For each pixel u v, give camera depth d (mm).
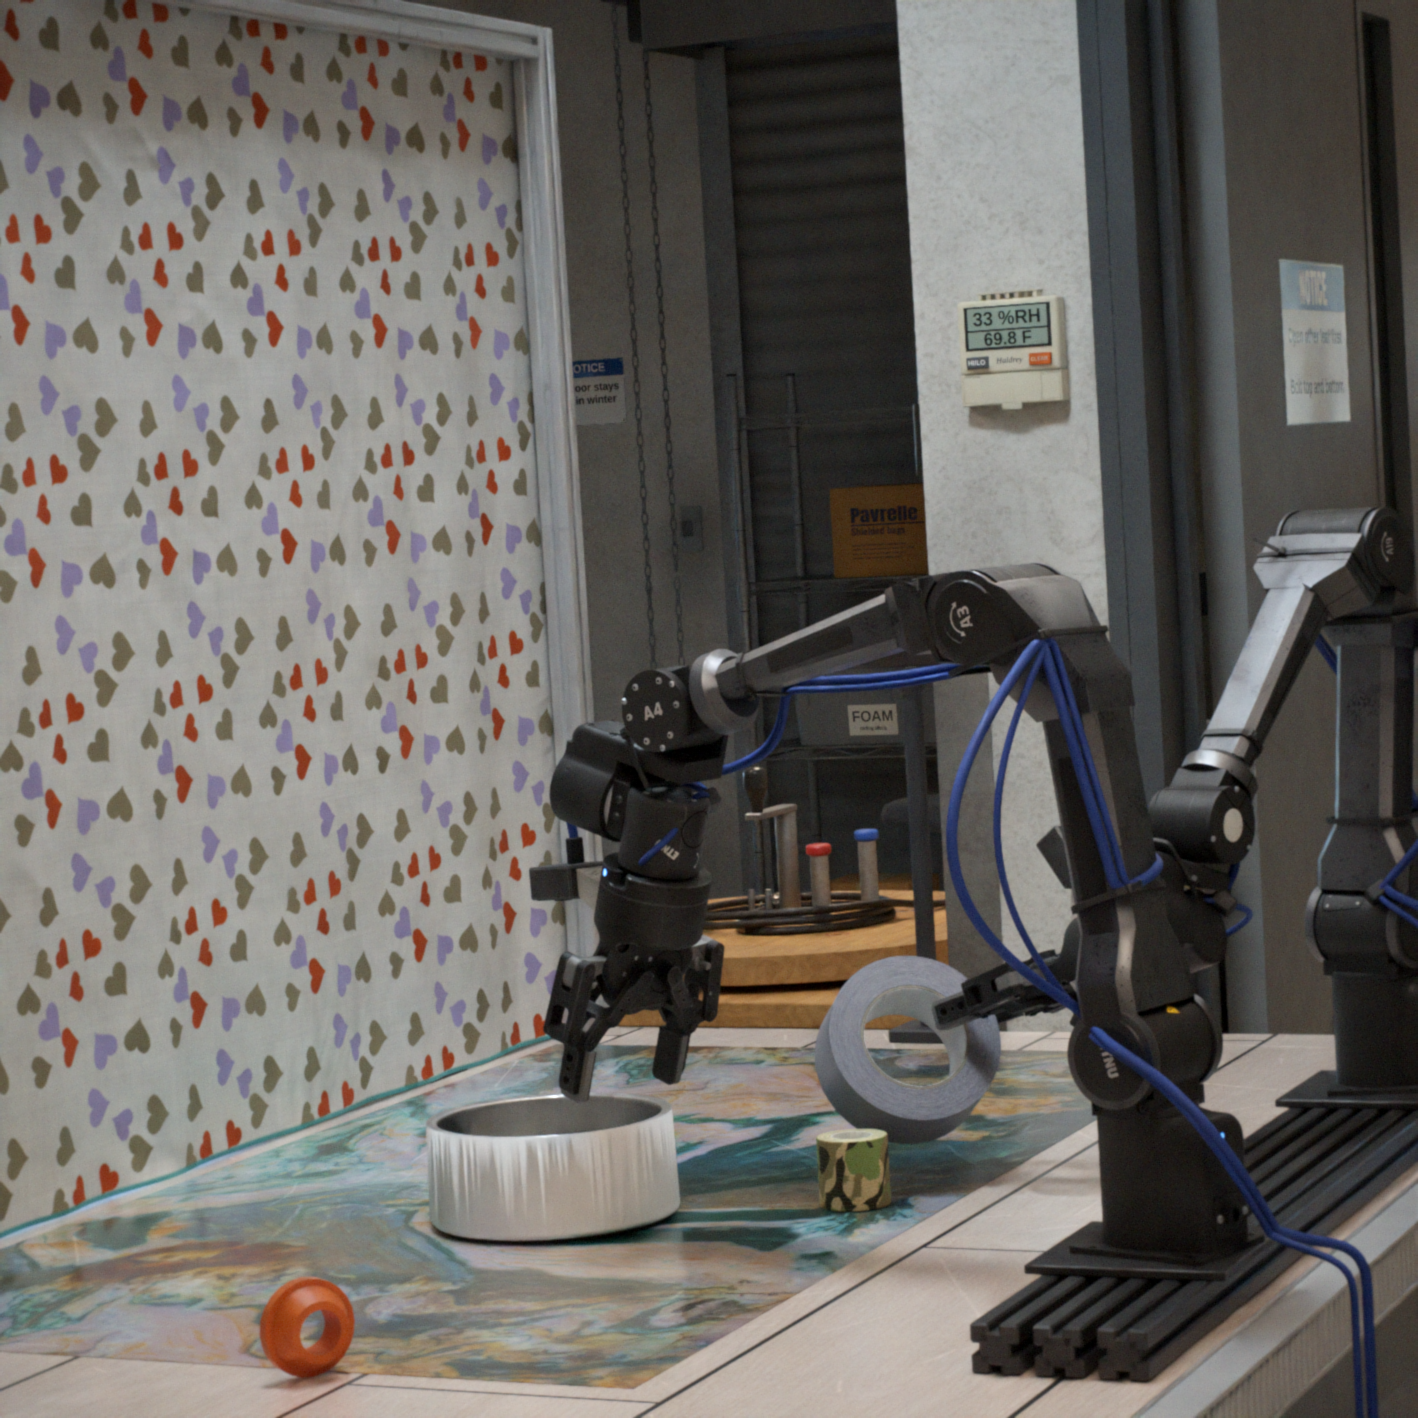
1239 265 3844
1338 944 2757
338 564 3163
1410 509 4463
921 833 3338
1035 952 2230
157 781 2888
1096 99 3704
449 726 3328
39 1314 2424
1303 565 2690
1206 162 3817
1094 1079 2239
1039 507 3781
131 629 2860
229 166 3011
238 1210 2738
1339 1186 2461
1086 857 2247
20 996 2721
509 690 3444
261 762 3034
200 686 2957
